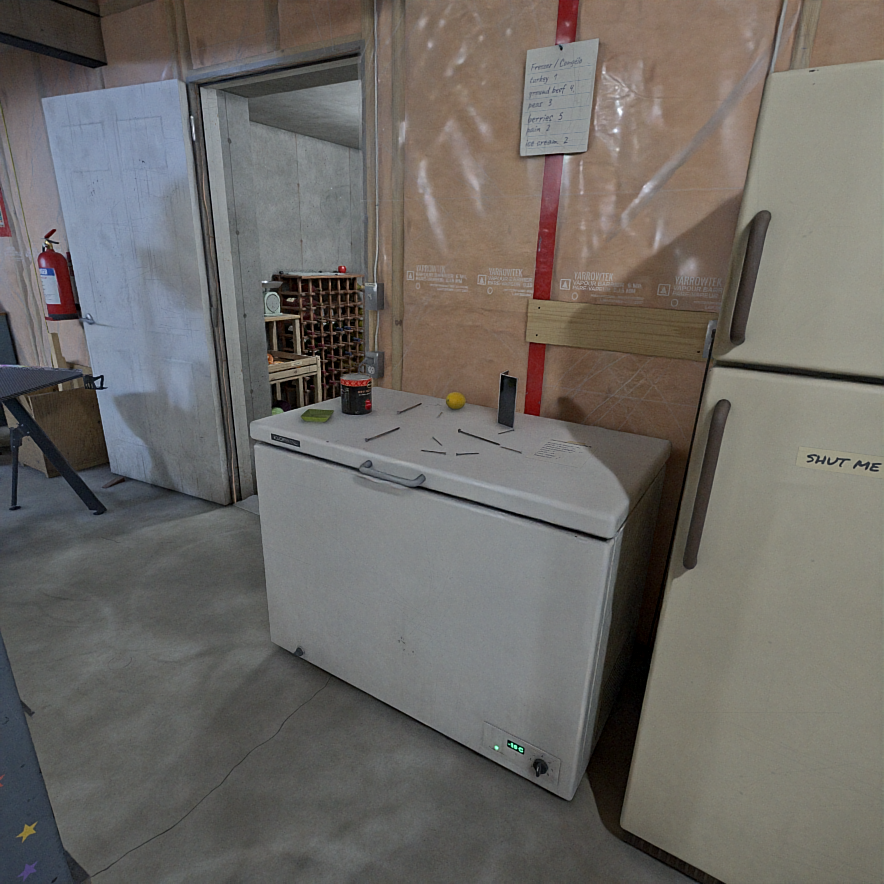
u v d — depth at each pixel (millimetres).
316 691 1794
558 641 1293
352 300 4981
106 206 2770
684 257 1582
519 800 1455
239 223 2762
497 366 1991
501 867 1294
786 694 995
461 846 1337
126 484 3298
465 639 1450
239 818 1386
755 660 1008
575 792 1482
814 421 858
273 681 1829
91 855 1291
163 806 1409
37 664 1870
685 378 1670
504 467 1376
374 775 1512
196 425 2954
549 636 1303
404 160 1990
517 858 1314
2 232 3655
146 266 2766
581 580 1216
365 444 1508
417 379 2179
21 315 3850
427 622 1508
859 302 789
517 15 1636
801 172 784
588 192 1658
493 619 1380
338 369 4705
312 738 1620
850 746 961
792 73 762
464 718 1534
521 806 1439
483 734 1505
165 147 2496
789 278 825
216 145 2572
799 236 805
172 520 2883
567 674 1305
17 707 618
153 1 2423
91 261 2937
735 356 892
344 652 1743
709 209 1514
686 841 1194
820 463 869
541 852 1329
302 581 1759
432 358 2125
